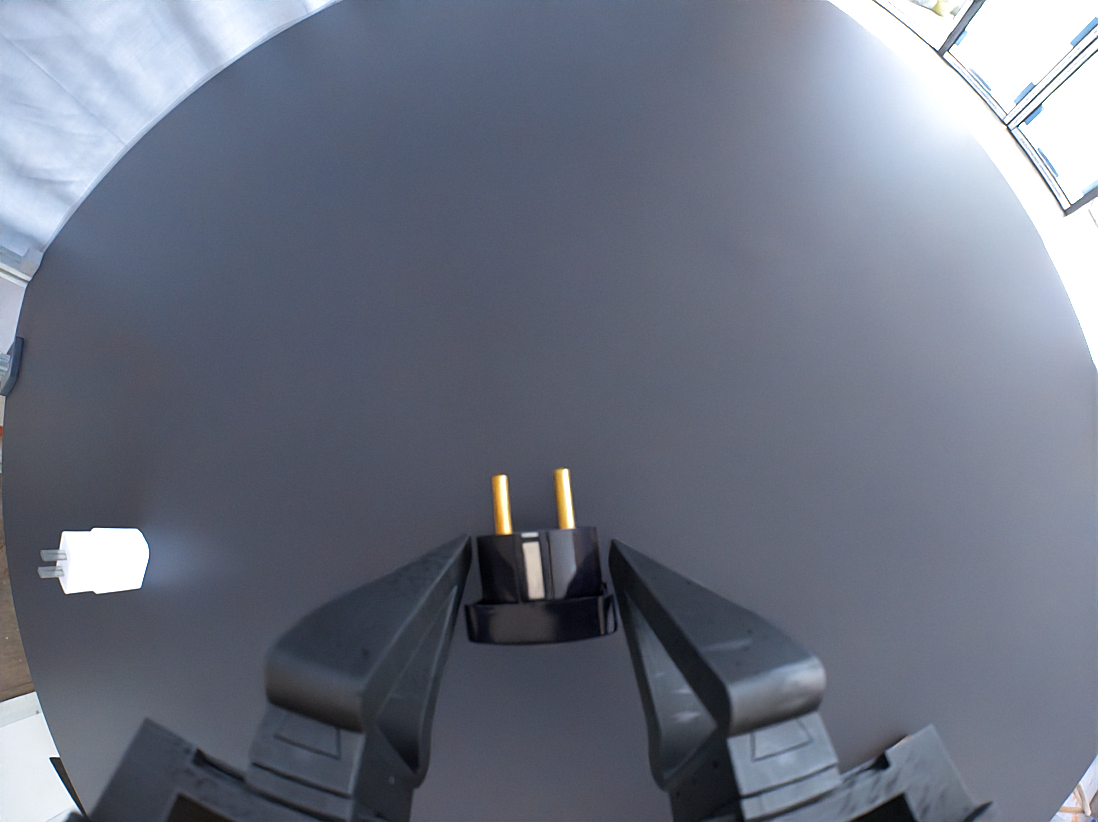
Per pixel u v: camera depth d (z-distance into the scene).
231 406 0.153
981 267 0.165
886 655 0.127
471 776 0.122
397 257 0.164
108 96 0.151
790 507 0.142
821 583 0.136
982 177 0.185
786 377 0.152
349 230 0.168
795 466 0.145
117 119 0.182
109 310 0.170
